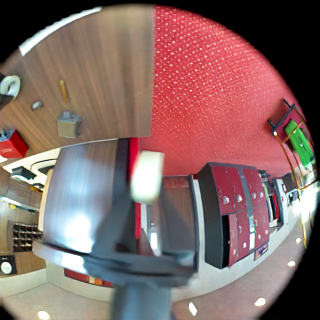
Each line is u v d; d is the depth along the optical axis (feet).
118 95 0.515
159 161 0.291
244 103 1.719
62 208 0.698
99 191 0.734
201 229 5.779
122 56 0.277
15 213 3.649
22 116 0.435
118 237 0.230
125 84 0.446
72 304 3.076
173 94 2.270
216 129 3.225
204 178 6.048
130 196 0.327
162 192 0.299
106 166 0.802
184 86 1.962
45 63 0.177
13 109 0.328
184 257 0.223
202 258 5.071
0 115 0.278
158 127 3.554
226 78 1.273
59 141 0.832
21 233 3.691
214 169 5.242
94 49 0.212
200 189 6.598
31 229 4.291
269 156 3.682
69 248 0.591
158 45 0.963
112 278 0.191
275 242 3.811
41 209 1.028
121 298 0.169
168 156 5.274
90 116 0.645
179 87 2.023
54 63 0.207
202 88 1.873
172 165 6.103
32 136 0.673
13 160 0.918
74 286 4.554
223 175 5.084
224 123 2.842
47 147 0.873
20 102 0.318
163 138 4.088
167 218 0.238
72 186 0.758
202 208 6.254
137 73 0.380
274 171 5.380
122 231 0.255
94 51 0.223
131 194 0.337
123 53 0.260
